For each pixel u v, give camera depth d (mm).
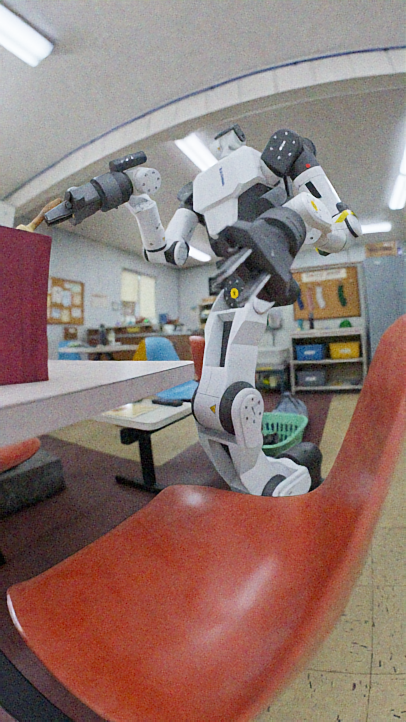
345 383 3526
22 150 2269
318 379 3441
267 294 385
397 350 280
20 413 203
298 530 396
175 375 535
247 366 747
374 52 1596
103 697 89
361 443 339
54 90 1668
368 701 232
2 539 641
